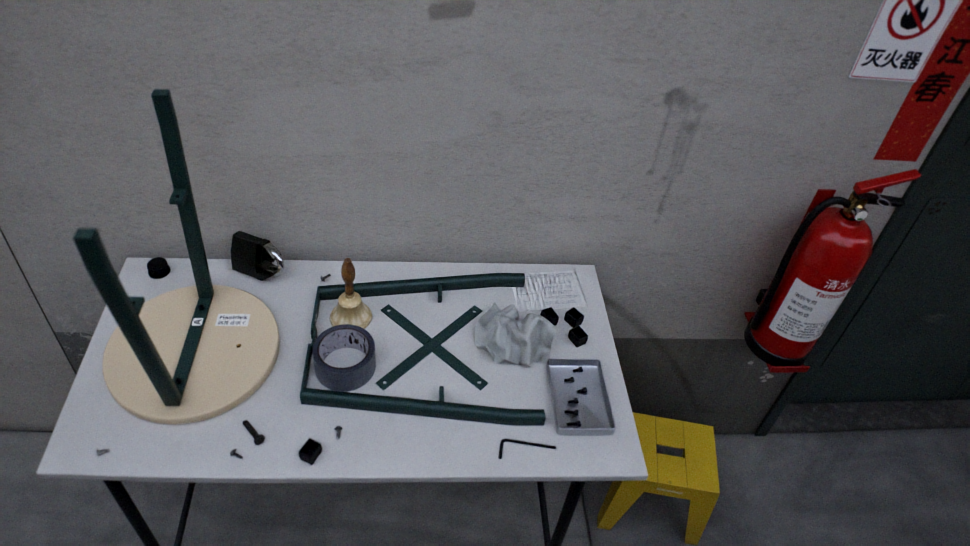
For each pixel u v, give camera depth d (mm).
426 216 1418
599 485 1914
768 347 1536
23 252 1443
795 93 1250
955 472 1999
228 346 1244
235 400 1166
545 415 1204
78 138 1253
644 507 1874
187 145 1276
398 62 1176
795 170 1374
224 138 1268
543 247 1494
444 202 1394
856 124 1302
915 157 1361
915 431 2098
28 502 1762
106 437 1118
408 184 1359
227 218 1401
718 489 1653
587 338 1316
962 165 1506
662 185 1387
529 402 1222
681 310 1659
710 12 1136
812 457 2015
